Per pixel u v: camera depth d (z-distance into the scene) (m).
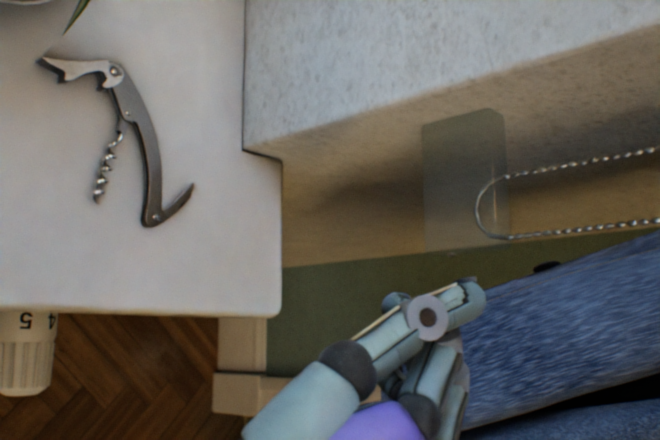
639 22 0.338
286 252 1.182
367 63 0.463
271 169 0.560
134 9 0.475
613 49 0.359
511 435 0.393
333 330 1.307
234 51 0.545
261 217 0.544
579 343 0.373
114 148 0.449
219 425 1.499
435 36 0.426
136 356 1.363
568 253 1.005
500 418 0.392
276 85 0.527
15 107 0.401
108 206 0.440
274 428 0.204
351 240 1.042
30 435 1.183
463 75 0.407
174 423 1.411
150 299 0.455
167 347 1.421
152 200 0.458
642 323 0.357
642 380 0.400
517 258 1.061
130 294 0.444
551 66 0.381
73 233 0.419
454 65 0.413
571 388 0.371
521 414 0.406
